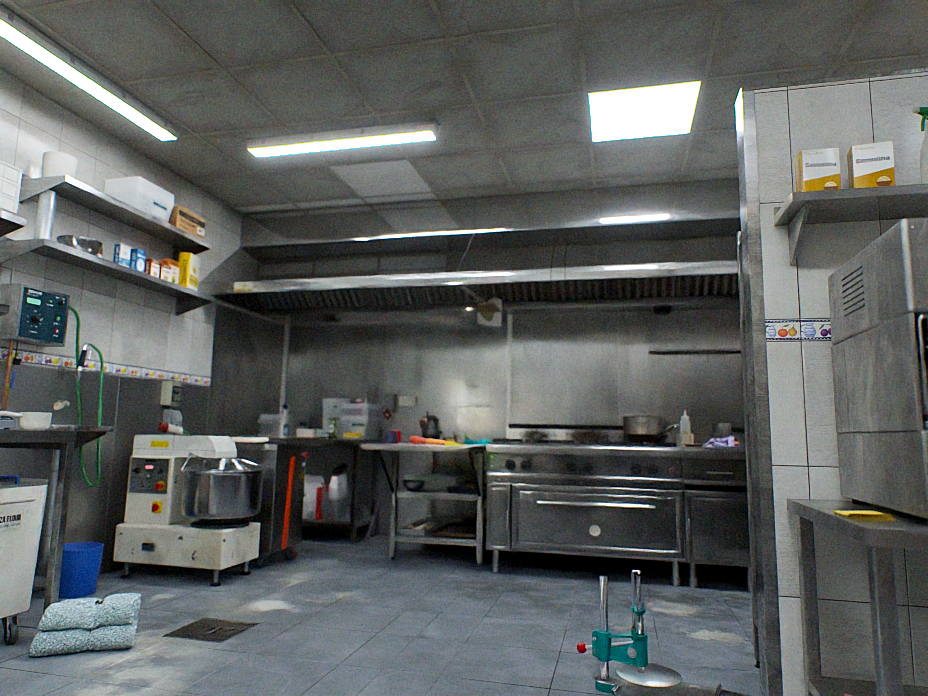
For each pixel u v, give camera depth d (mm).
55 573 2749
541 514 4080
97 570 3453
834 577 1976
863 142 2134
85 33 2964
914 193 1856
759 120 2228
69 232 3688
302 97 3494
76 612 2550
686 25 2817
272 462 4179
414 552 4806
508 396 5261
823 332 2082
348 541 5228
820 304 2096
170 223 4207
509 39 2943
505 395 5467
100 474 3631
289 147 3951
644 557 3938
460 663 2500
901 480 1509
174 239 4405
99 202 3709
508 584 3840
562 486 4071
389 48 3026
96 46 3063
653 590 3764
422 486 4627
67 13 2823
